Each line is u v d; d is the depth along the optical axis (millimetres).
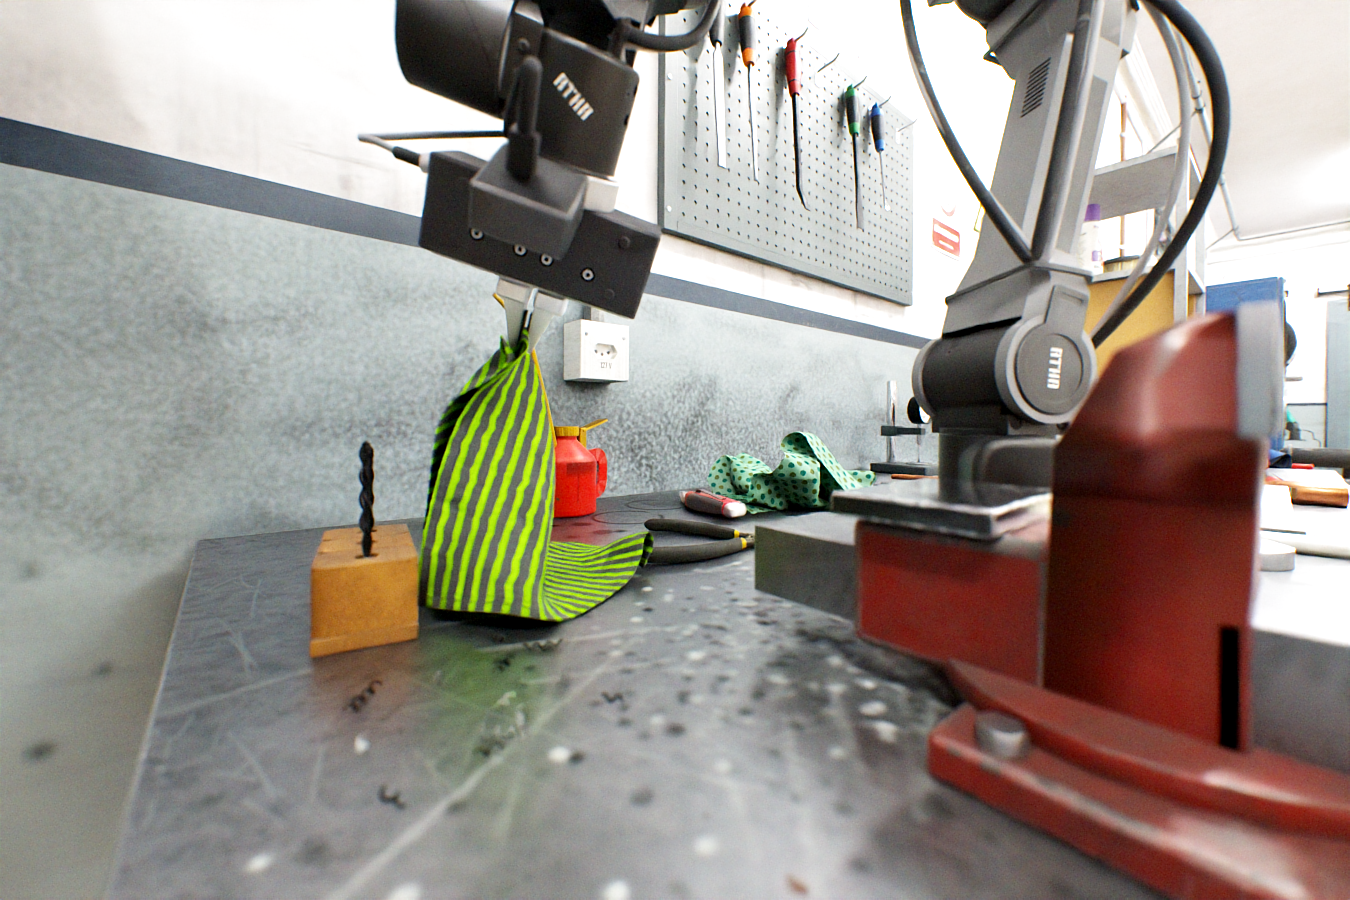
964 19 1548
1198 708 143
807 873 125
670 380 825
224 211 480
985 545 184
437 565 285
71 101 420
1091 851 128
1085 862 129
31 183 406
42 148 410
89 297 426
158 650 454
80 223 423
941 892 121
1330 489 690
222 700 201
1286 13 2544
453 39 240
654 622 282
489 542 285
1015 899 119
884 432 1158
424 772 161
